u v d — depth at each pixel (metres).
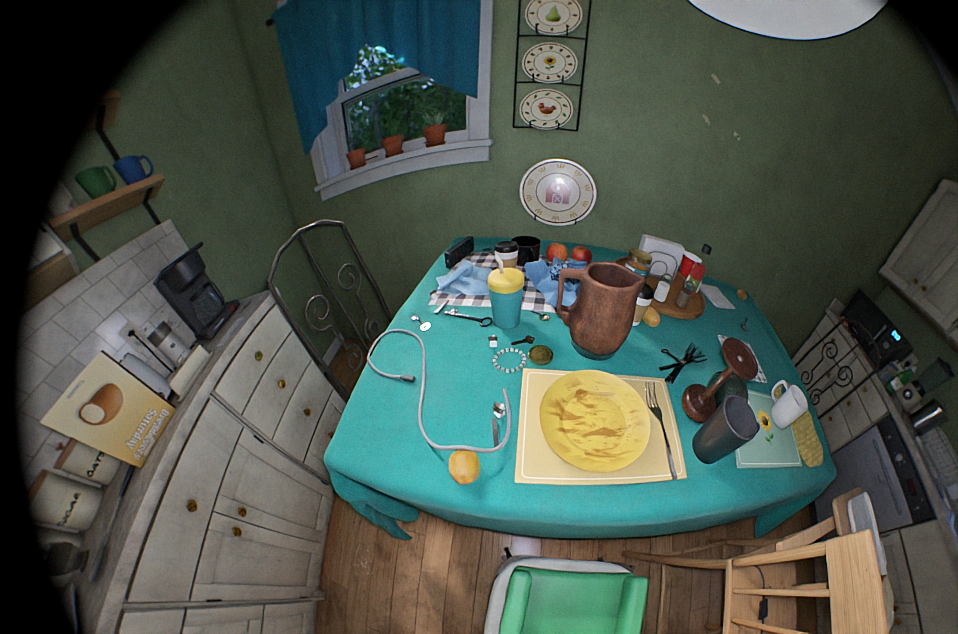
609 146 0.622
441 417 0.439
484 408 0.455
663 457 0.408
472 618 0.718
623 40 0.228
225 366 0.312
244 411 0.399
